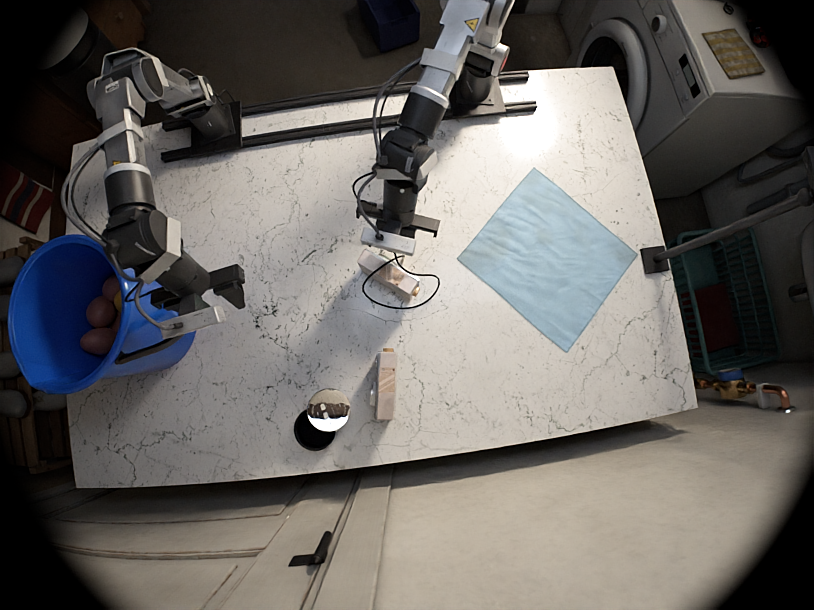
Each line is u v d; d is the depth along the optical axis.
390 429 0.803
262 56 1.799
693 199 1.693
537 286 0.849
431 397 0.813
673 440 0.807
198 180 0.887
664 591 0.343
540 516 0.587
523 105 0.897
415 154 0.533
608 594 0.365
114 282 0.735
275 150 0.899
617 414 0.808
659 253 0.851
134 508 0.858
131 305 0.602
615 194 0.885
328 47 1.806
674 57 0.942
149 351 0.616
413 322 0.838
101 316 0.727
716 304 1.546
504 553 0.496
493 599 0.399
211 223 0.871
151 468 0.786
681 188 1.558
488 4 0.476
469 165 0.894
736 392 0.944
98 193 0.884
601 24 1.178
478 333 0.834
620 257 0.860
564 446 0.934
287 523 0.699
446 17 0.490
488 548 0.516
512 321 0.839
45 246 0.589
